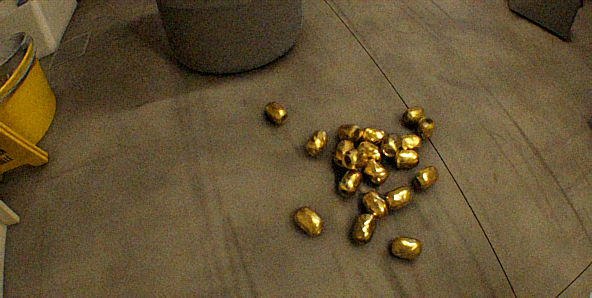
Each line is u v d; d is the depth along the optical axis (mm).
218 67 975
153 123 920
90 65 1126
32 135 862
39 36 1126
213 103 958
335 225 725
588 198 712
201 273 663
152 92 1001
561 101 957
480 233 690
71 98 1016
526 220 697
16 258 650
